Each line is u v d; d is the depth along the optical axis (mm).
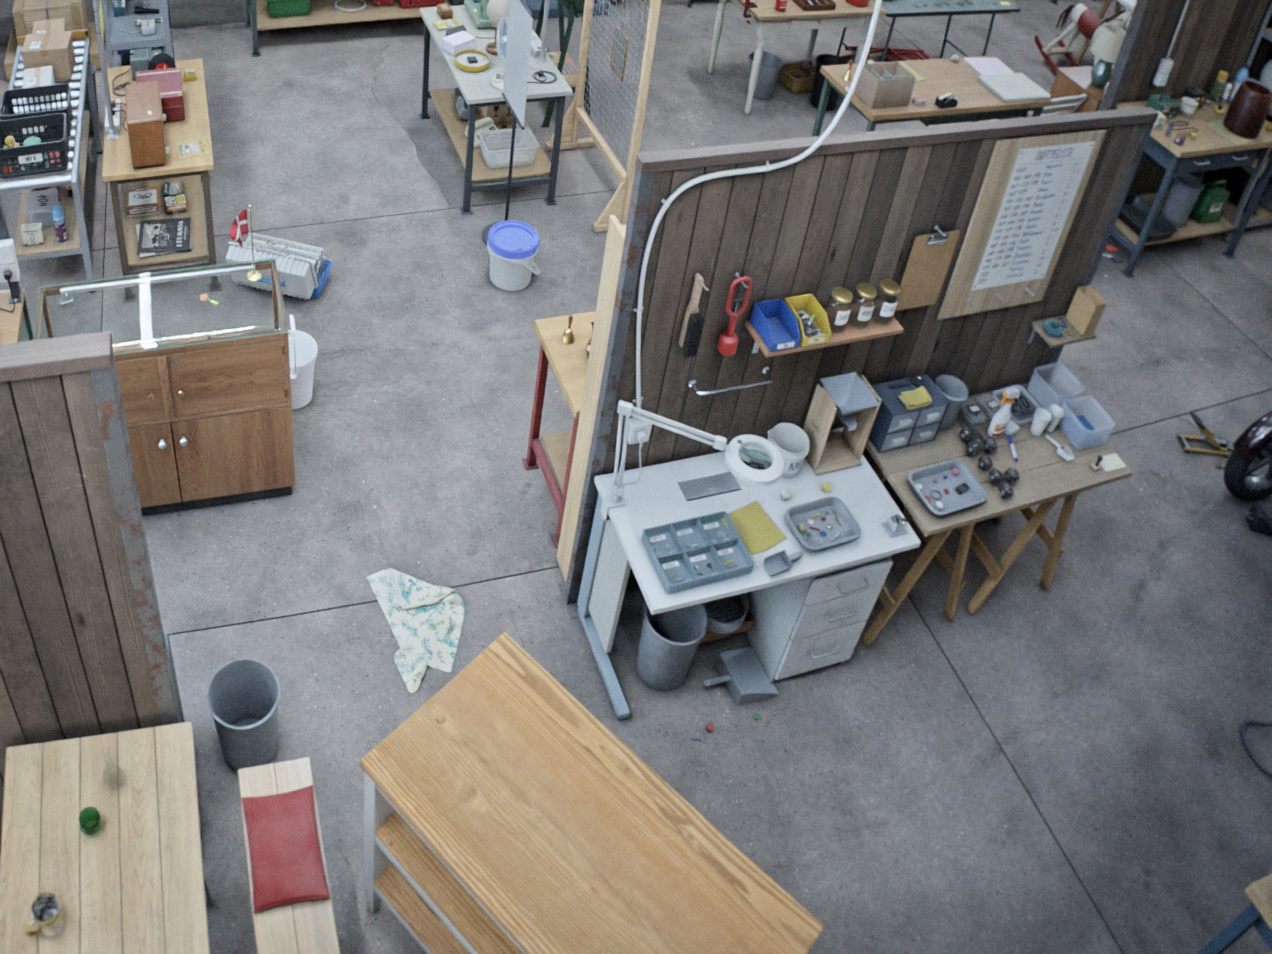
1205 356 5632
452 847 2687
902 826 3567
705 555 3654
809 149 3345
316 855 3063
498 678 3098
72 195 6259
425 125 7573
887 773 3739
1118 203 3862
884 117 5982
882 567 3761
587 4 6769
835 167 3425
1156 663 4032
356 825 3642
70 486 2557
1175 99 6281
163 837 2833
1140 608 4263
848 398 3934
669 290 3557
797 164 3384
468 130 6394
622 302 3533
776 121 7736
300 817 3147
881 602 4370
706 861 2637
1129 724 3816
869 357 3991
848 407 3919
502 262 5993
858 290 3633
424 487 4921
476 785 2828
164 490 4653
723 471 3976
